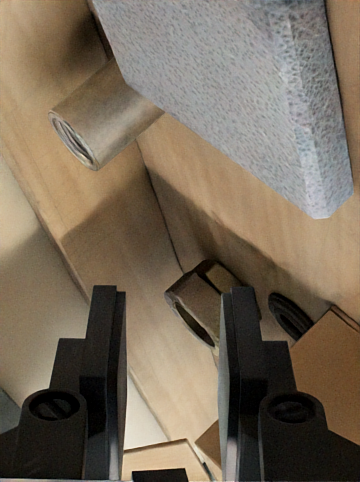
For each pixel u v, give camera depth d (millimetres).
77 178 527
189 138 473
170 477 143
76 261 578
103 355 184
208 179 495
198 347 791
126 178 562
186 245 628
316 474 155
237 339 190
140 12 344
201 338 613
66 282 620
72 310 646
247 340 190
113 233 589
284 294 533
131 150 549
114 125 422
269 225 471
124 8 353
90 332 191
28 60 442
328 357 463
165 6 322
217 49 314
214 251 585
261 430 166
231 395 180
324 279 463
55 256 592
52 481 142
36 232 562
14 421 665
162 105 397
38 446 160
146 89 399
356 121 324
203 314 574
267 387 178
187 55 338
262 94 312
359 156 341
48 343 650
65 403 174
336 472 164
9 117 457
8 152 473
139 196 585
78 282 601
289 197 358
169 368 775
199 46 324
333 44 299
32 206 529
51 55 451
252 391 178
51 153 497
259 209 466
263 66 296
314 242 438
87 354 184
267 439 164
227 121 353
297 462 158
